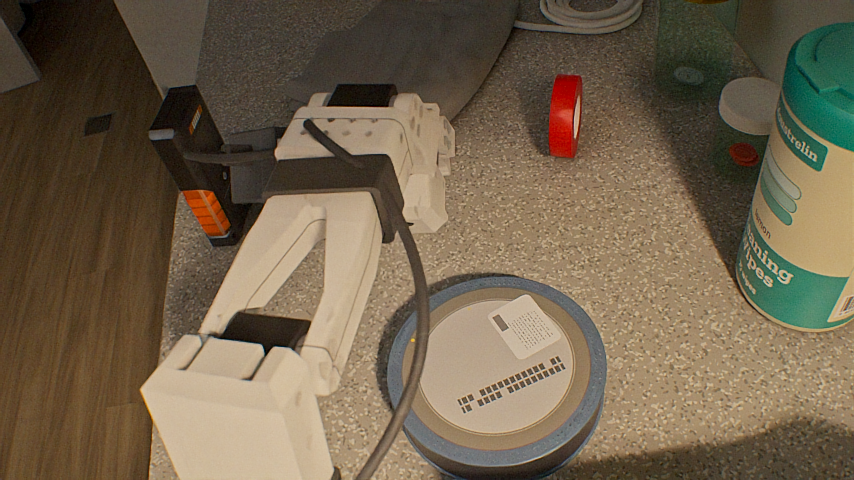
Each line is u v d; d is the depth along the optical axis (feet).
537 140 2.128
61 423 5.249
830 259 1.356
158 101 7.852
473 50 2.350
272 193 0.962
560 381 1.470
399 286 1.855
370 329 1.782
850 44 1.203
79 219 6.767
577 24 2.414
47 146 7.690
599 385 1.450
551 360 1.506
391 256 1.925
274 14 2.860
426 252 1.915
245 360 0.735
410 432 1.451
